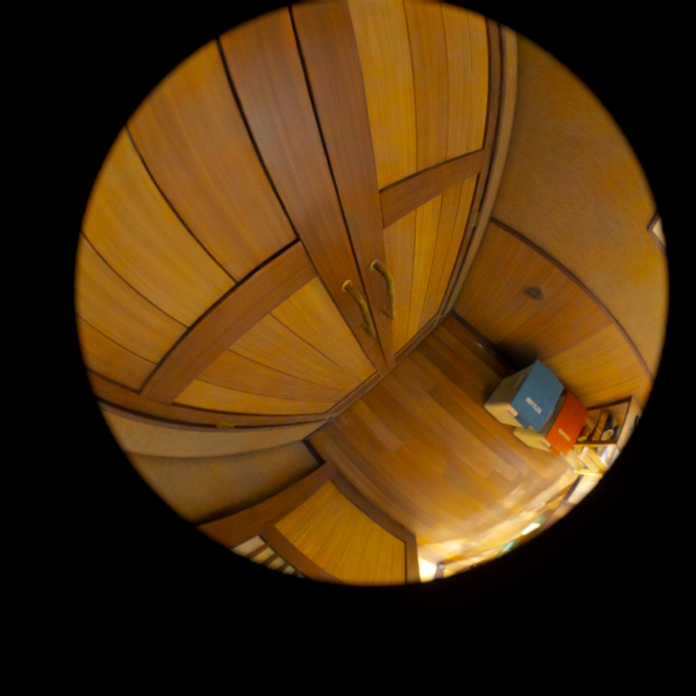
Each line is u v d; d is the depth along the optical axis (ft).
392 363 3.723
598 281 1.284
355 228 0.872
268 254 0.672
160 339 0.453
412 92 0.547
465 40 0.342
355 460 3.212
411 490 2.642
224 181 0.401
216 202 0.421
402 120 0.639
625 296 0.922
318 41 0.216
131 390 0.337
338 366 1.887
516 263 2.381
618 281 0.988
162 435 0.542
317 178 0.589
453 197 1.363
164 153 0.210
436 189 1.100
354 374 2.480
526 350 3.108
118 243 0.206
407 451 3.221
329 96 0.396
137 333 0.353
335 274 0.977
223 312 0.629
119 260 0.227
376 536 1.442
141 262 0.302
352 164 0.638
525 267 2.273
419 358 4.387
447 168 1.031
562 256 1.663
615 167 0.486
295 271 0.787
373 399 3.993
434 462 2.973
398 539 1.522
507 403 2.466
